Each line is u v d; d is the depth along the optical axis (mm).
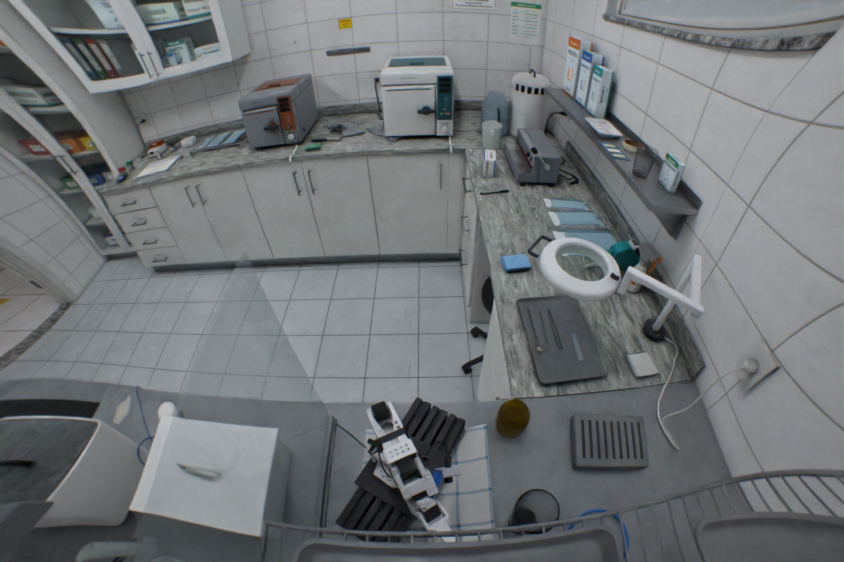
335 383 1931
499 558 283
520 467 769
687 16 805
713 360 809
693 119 809
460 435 829
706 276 847
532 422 845
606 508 680
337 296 2380
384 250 2451
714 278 810
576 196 1555
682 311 971
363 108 2338
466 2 1802
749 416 648
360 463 784
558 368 946
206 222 2209
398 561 284
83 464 548
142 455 713
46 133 1824
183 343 2108
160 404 862
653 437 787
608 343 999
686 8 805
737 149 662
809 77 508
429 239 2387
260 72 2079
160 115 2186
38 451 550
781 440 562
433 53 2071
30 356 1990
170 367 1973
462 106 2342
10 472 526
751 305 664
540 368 948
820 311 498
